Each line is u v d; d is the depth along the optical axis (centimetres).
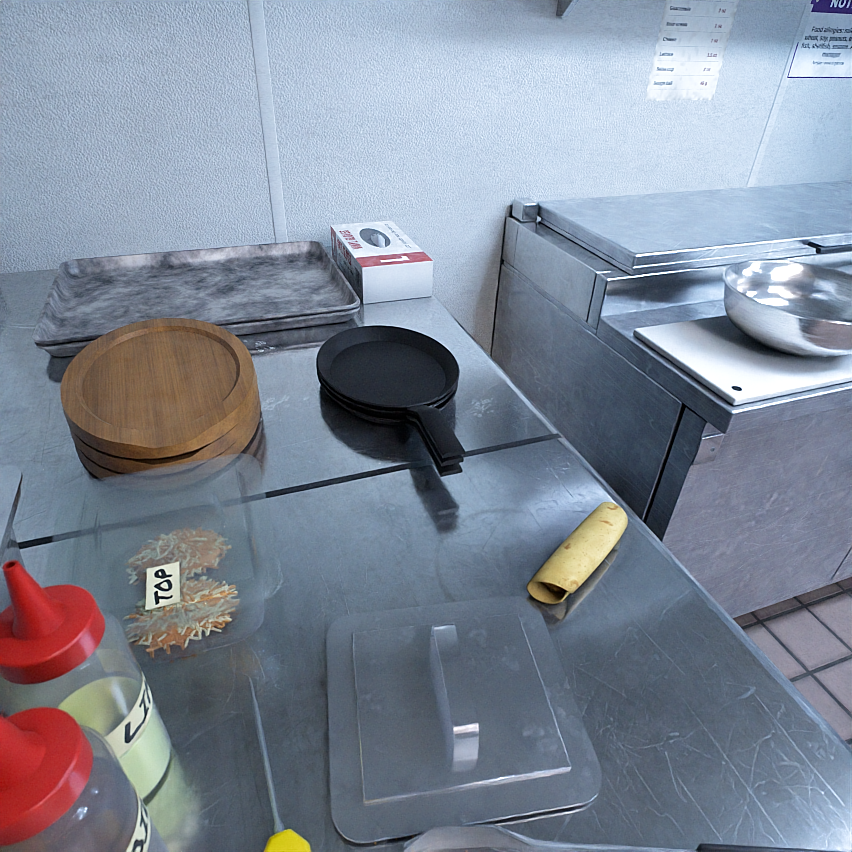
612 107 129.3
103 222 107.7
